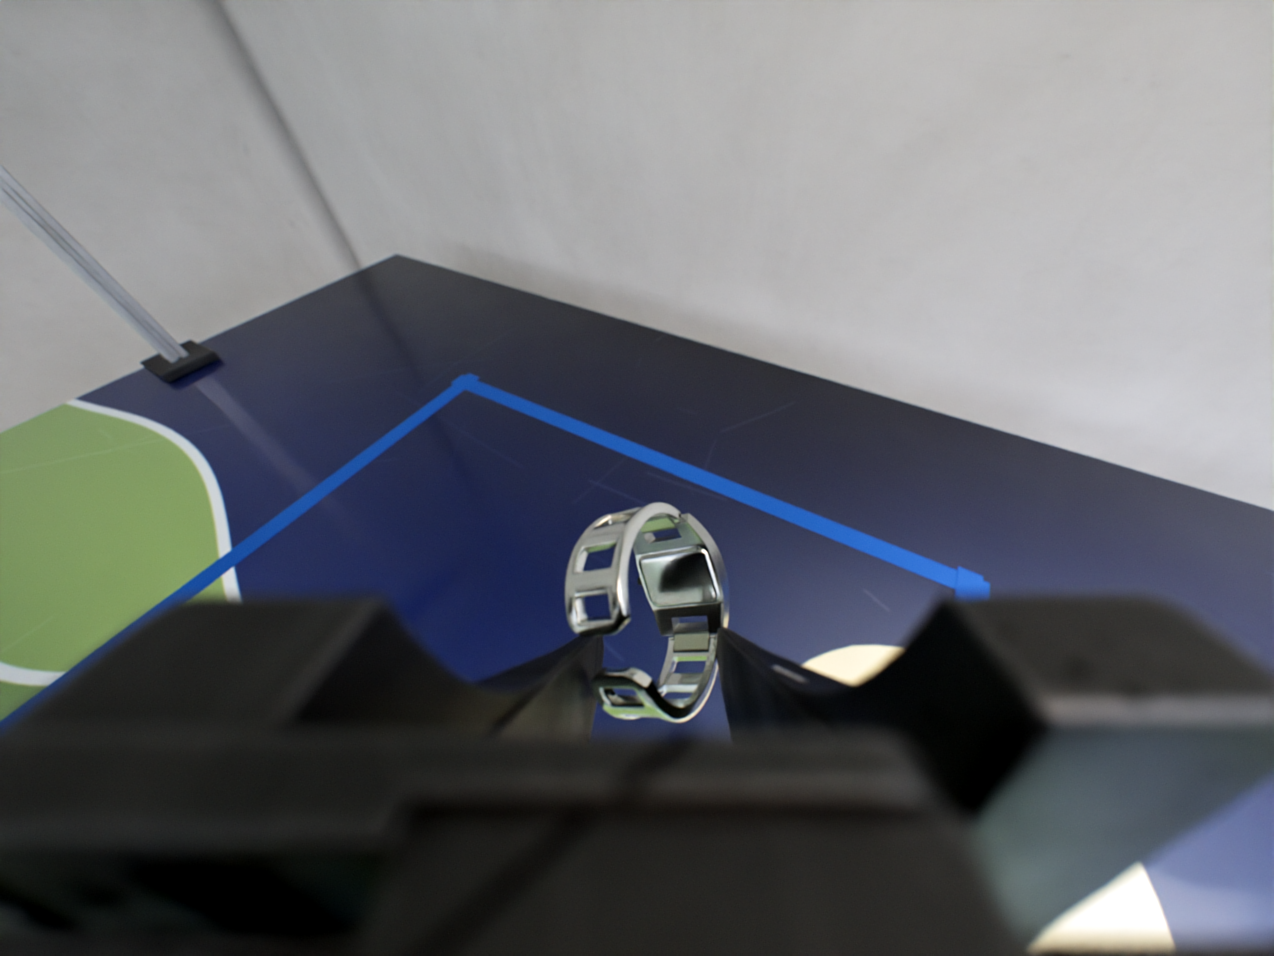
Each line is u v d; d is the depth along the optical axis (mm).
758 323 624
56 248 422
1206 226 355
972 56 357
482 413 474
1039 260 422
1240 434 434
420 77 631
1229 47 297
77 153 665
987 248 436
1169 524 370
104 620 321
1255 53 293
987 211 417
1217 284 374
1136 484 400
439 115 658
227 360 547
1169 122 330
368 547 362
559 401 487
